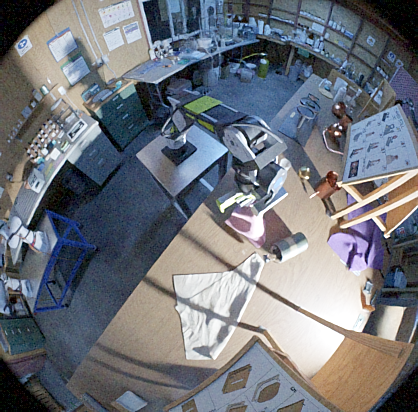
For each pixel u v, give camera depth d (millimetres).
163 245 1459
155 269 564
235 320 489
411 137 164
